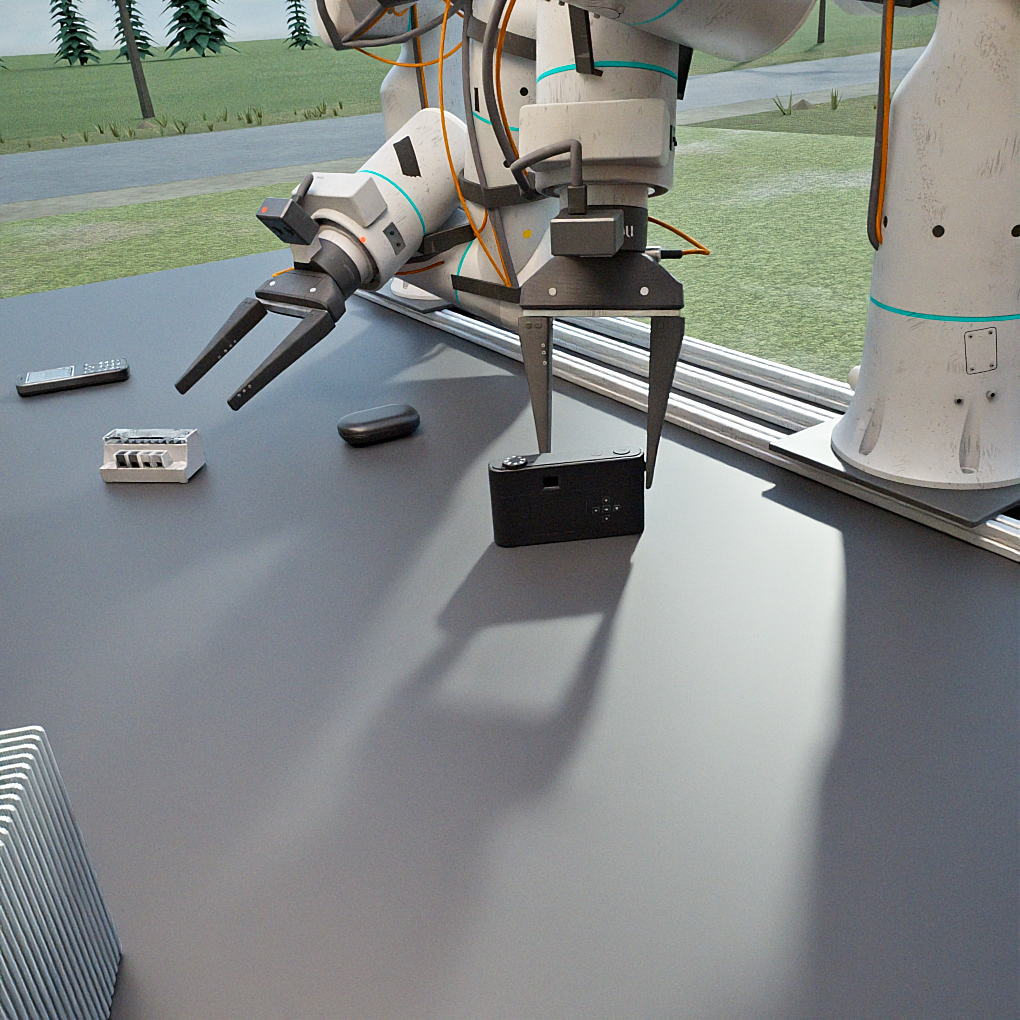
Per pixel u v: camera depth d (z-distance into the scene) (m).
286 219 0.899
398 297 1.300
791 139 9.431
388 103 1.206
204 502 0.820
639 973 0.392
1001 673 0.548
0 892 0.306
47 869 0.346
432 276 1.069
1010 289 0.646
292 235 0.916
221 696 0.576
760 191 6.980
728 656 0.578
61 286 5.632
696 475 0.805
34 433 0.995
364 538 0.743
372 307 1.364
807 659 0.571
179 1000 0.396
